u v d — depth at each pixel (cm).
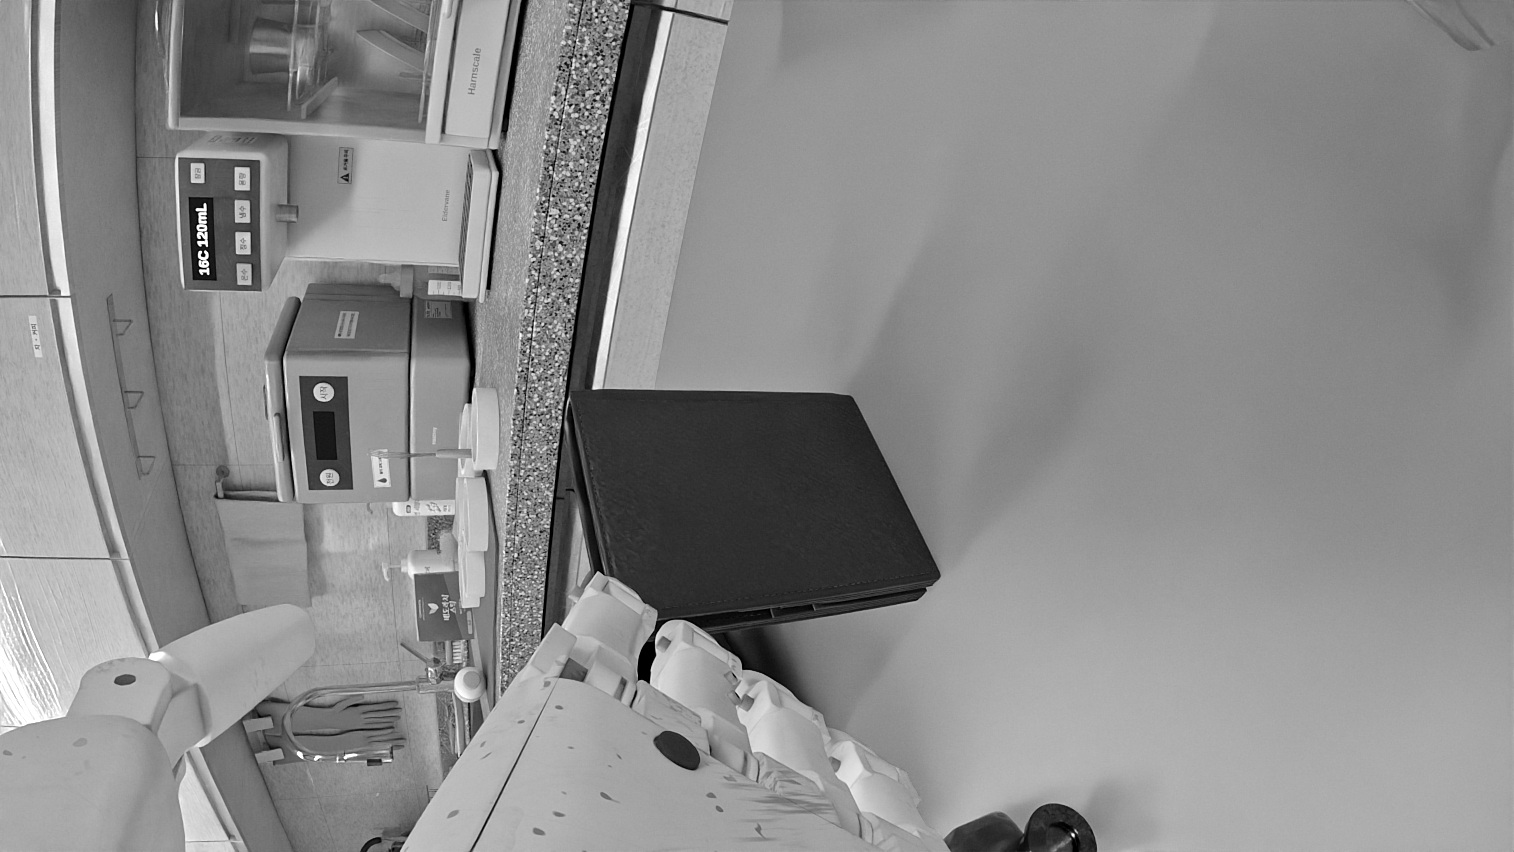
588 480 24.0
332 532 138.2
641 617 12.8
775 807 7.8
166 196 94.6
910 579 26.1
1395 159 12.6
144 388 101.1
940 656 26.7
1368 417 13.5
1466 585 11.3
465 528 90.3
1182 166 17.8
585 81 55.2
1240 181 16.3
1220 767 16.2
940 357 27.0
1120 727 19.3
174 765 6.9
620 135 62.0
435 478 109.1
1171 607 18.1
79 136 68.5
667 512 24.2
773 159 39.0
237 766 139.6
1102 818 19.4
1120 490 19.8
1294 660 14.8
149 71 84.3
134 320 95.4
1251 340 16.2
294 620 9.8
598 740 6.8
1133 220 19.3
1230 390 16.8
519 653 83.9
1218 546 16.9
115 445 88.2
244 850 132.1
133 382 95.9
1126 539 19.6
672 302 52.7
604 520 23.1
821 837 7.7
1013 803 22.8
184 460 116.4
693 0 56.9
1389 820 12.0
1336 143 13.8
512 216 71.8
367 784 179.8
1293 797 14.2
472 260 84.7
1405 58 12.0
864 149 31.3
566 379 68.4
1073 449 21.4
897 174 29.3
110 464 86.1
